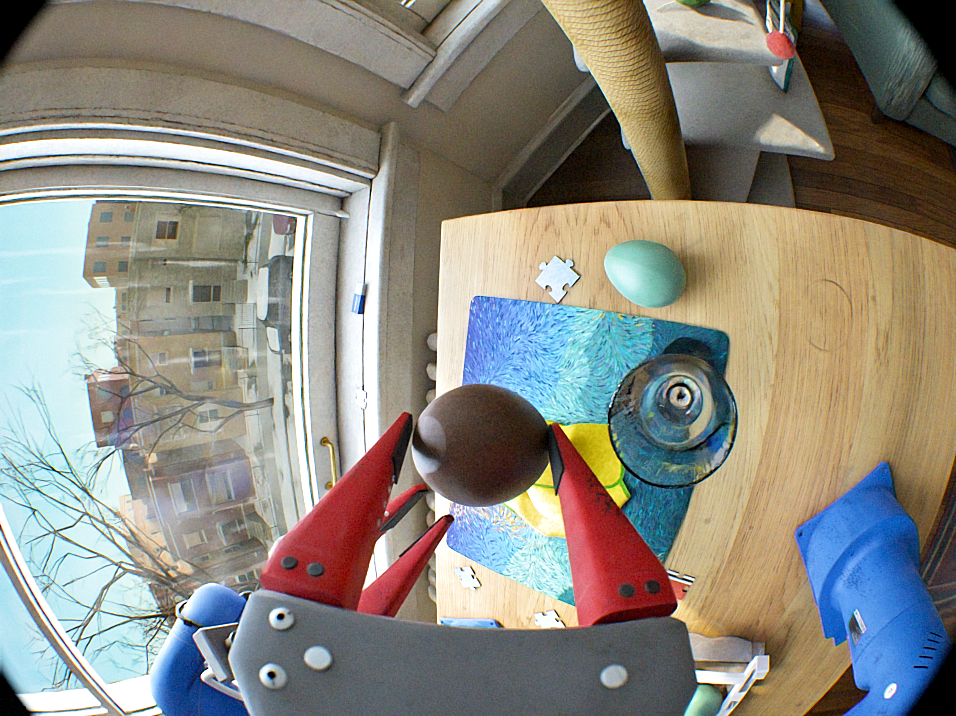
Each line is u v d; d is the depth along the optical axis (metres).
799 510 0.227
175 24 0.203
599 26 0.192
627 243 0.281
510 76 0.682
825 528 0.190
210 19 0.240
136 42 0.175
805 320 0.223
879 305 0.165
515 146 0.917
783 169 0.619
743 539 0.263
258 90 0.410
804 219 0.208
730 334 0.271
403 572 0.170
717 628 0.269
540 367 0.388
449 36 0.511
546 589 0.402
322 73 0.464
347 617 0.062
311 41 0.381
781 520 0.239
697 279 0.285
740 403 0.269
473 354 0.437
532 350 0.391
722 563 0.275
